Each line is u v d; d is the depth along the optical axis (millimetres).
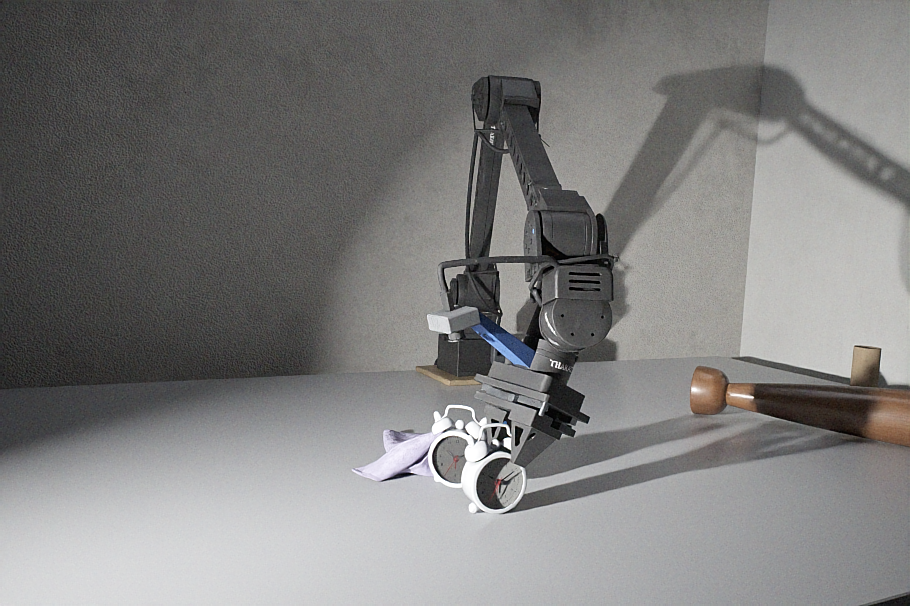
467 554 659
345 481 831
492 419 789
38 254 1330
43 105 1309
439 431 824
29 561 608
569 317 706
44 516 699
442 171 1633
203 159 1428
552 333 718
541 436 734
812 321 1845
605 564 651
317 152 1516
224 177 1447
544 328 738
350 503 766
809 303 1853
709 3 1884
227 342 1482
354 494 792
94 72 1337
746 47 1948
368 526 710
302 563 627
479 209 1291
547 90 1719
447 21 1601
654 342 1925
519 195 1718
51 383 1361
